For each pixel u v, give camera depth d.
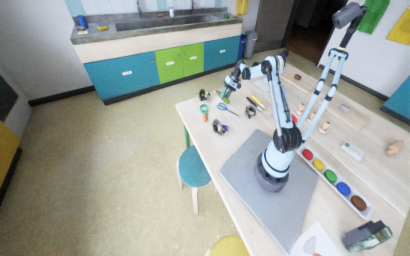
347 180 0.705
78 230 1.025
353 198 0.626
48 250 0.947
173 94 2.147
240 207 0.596
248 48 3.007
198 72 2.386
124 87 1.858
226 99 0.940
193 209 1.157
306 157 0.761
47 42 1.613
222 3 2.508
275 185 0.597
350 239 0.502
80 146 1.473
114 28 1.635
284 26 3.360
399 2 2.006
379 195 0.670
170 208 1.152
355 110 1.062
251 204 0.589
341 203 0.631
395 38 2.094
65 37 1.671
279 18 3.176
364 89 2.549
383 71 2.302
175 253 0.975
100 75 1.649
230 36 2.384
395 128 0.977
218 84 2.403
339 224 0.577
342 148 0.829
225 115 0.960
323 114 1.029
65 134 1.559
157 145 1.537
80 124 1.663
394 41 2.131
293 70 1.437
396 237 0.559
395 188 0.692
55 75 1.784
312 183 0.664
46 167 1.309
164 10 2.084
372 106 2.252
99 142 1.518
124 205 1.146
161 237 1.027
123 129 1.652
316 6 4.892
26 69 1.626
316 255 0.508
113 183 1.252
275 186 0.596
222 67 2.703
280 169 0.569
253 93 1.150
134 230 1.044
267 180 0.609
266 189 0.628
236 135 0.851
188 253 0.979
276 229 0.537
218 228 1.083
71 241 0.984
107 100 1.875
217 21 2.114
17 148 1.359
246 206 0.595
